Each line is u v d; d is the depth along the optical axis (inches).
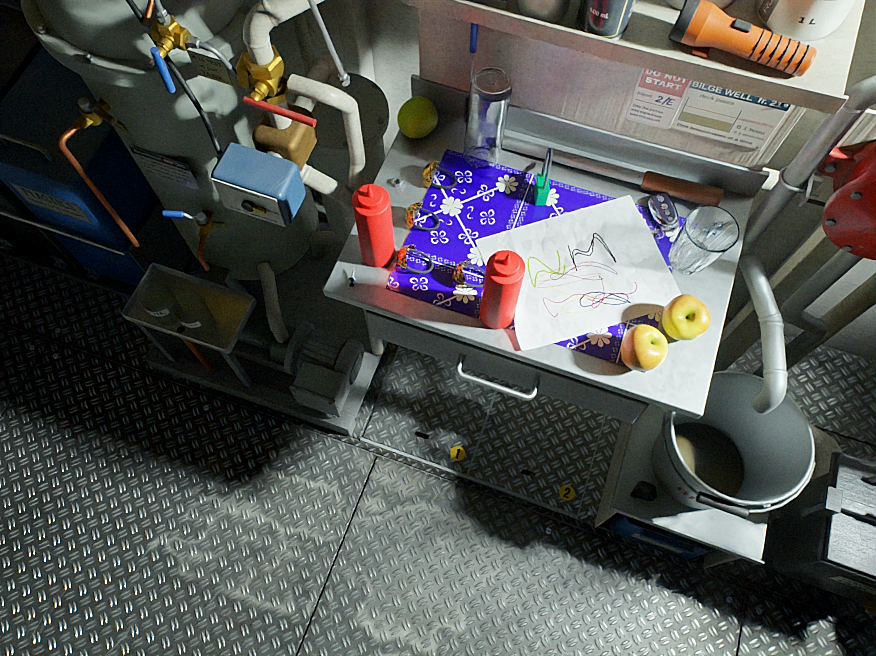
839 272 50.04
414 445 77.66
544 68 45.65
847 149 43.89
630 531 70.70
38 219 75.89
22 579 72.25
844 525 58.06
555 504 75.31
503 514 74.82
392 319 46.66
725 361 71.72
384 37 63.66
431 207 48.77
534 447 77.69
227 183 45.26
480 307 44.70
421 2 38.56
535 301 45.97
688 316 43.37
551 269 46.90
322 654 69.58
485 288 41.49
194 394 79.78
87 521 74.39
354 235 47.96
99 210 68.18
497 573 72.54
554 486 76.05
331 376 71.32
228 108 52.33
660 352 42.00
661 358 42.05
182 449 77.33
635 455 65.41
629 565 73.00
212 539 73.68
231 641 70.01
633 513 62.70
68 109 66.67
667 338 45.15
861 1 38.43
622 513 63.23
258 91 42.76
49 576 72.34
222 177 45.29
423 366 81.31
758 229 48.81
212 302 69.49
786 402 57.45
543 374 45.78
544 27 37.21
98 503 75.09
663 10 38.29
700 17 35.49
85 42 46.04
